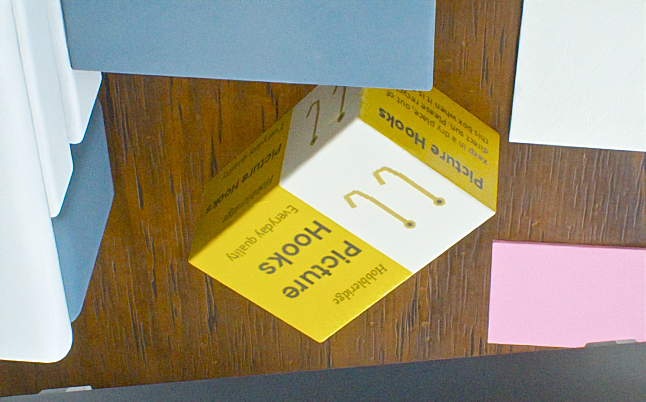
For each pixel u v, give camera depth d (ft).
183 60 1.269
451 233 1.372
